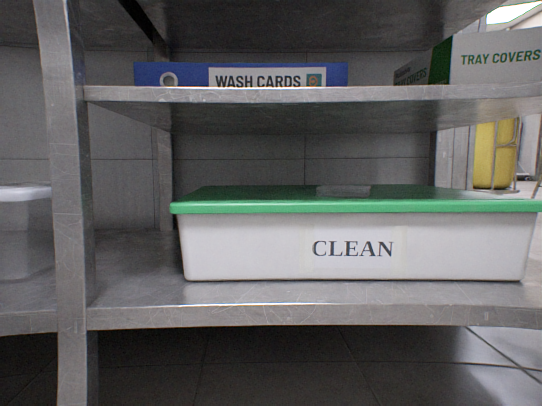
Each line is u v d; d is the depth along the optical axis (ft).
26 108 3.243
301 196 1.974
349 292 1.662
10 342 2.588
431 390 2.004
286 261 1.788
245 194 2.115
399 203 1.722
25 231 3.226
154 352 2.372
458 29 2.800
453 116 2.106
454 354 2.366
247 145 3.317
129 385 2.040
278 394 1.944
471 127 3.338
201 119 2.088
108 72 3.229
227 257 1.777
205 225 1.745
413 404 1.889
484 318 1.555
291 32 2.757
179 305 1.524
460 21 2.648
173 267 2.062
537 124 20.788
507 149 9.003
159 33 2.778
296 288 1.708
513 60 1.879
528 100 1.625
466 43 1.865
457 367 2.226
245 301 1.553
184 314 1.525
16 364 2.316
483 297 1.628
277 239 1.766
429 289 1.714
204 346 2.434
